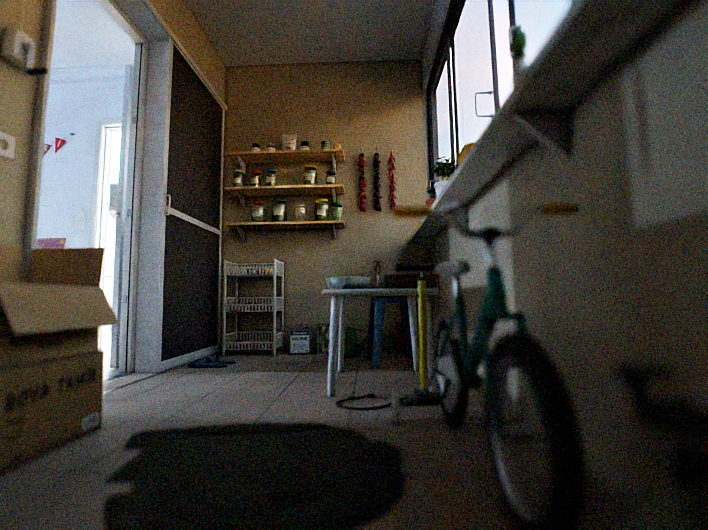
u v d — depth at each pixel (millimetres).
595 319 846
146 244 2304
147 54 2400
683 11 583
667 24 617
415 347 2166
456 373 1016
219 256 3120
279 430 1164
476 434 1153
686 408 438
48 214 3324
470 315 1900
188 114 2659
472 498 781
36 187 1362
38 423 999
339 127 3310
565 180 966
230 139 3331
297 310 3173
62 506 756
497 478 754
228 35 2996
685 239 596
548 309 1071
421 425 1246
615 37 671
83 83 3431
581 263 900
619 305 762
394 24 2906
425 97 3315
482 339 758
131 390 1773
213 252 3015
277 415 1376
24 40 1288
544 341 1098
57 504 764
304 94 3349
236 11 2742
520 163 1249
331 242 3218
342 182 3263
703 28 549
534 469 906
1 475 888
